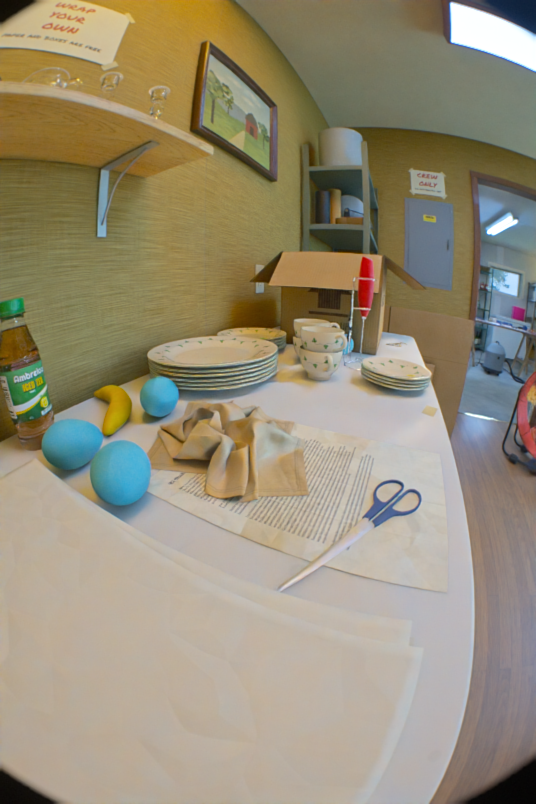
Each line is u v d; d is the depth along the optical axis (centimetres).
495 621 53.1
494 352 315.0
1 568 11.7
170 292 66.6
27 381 27.9
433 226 166.8
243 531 22.3
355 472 29.7
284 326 89.0
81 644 9.1
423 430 38.1
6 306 24.2
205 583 14.6
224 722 6.6
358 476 29.0
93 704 5.9
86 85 23.2
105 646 9.5
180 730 5.8
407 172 157.6
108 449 22.7
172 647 10.4
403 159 153.8
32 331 37.0
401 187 165.6
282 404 46.8
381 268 69.9
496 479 126.5
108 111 20.1
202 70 42.7
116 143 29.8
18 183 24.8
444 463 30.2
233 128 67.3
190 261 70.4
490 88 47.5
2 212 24.7
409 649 9.5
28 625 8.8
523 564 70.3
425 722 5.9
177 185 57.6
